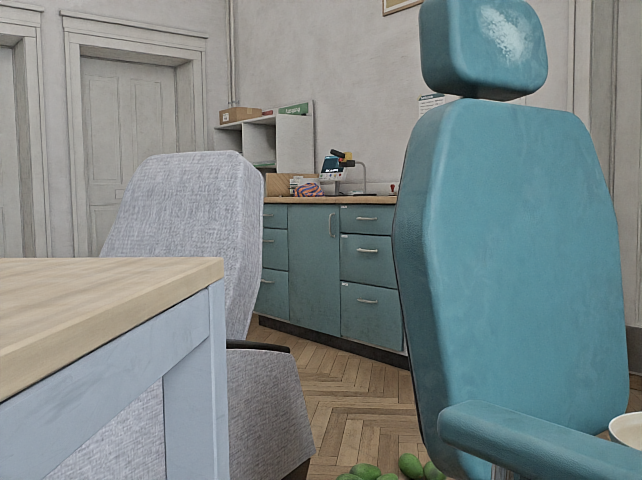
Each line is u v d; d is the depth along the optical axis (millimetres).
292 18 4719
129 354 282
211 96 5424
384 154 3998
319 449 2178
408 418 2465
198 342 393
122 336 277
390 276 3101
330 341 3631
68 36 4642
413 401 2665
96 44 4772
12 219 4812
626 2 2914
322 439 2266
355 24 4147
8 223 4796
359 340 3356
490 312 709
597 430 829
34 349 200
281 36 4852
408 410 2556
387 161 3980
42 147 4563
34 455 203
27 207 4676
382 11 3911
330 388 2859
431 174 682
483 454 502
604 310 865
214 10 5397
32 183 4546
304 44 4617
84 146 5120
